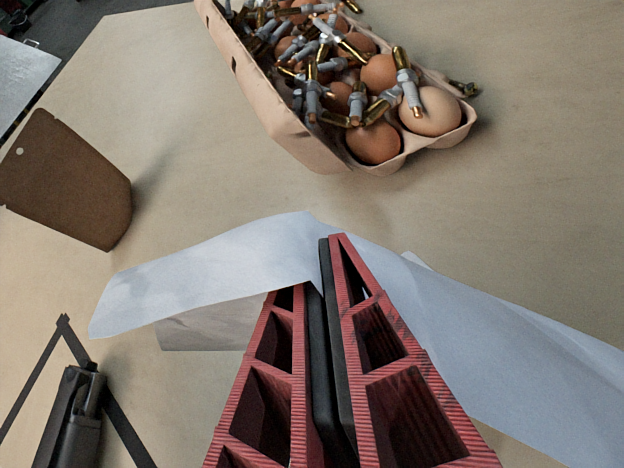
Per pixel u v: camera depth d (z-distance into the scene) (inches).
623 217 7.87
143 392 11.61
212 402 10.29
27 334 16.31
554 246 8.22
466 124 9.85
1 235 23.27
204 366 11.02
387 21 15.39
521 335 2.49
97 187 16.10
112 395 12.15
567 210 8.46
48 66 71.22
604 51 10.03
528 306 7.87
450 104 9.98
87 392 11.75
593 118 9.25
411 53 13.68
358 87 11.89
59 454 10.53
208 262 2.41
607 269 7.55
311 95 11.47
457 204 9.81
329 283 2.06
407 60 11.12
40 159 14.54
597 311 7.28
